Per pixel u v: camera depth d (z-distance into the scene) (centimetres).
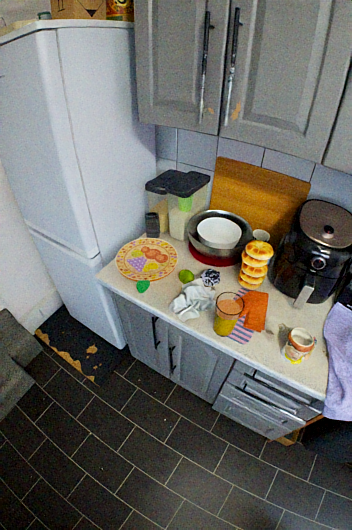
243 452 128.9
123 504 107.2
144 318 108.0
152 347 125.6
